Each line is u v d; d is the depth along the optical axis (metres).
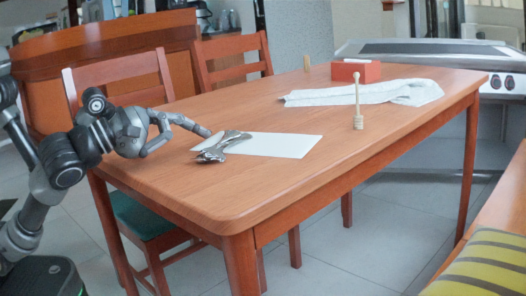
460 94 0.988
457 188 2.013
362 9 2.752
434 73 1.247
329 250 1.640
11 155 3.512
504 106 2.148
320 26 3.365
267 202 0.510
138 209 1.162
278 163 0.624
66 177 0.577
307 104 0.954
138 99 1.397
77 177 0.599
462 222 1.421
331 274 1.484
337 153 0.639
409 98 0.913
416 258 1.500
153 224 1.072
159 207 0.699
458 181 2.089
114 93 3.221
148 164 0.676
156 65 1.428
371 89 1.002
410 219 1.789
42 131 3.297
